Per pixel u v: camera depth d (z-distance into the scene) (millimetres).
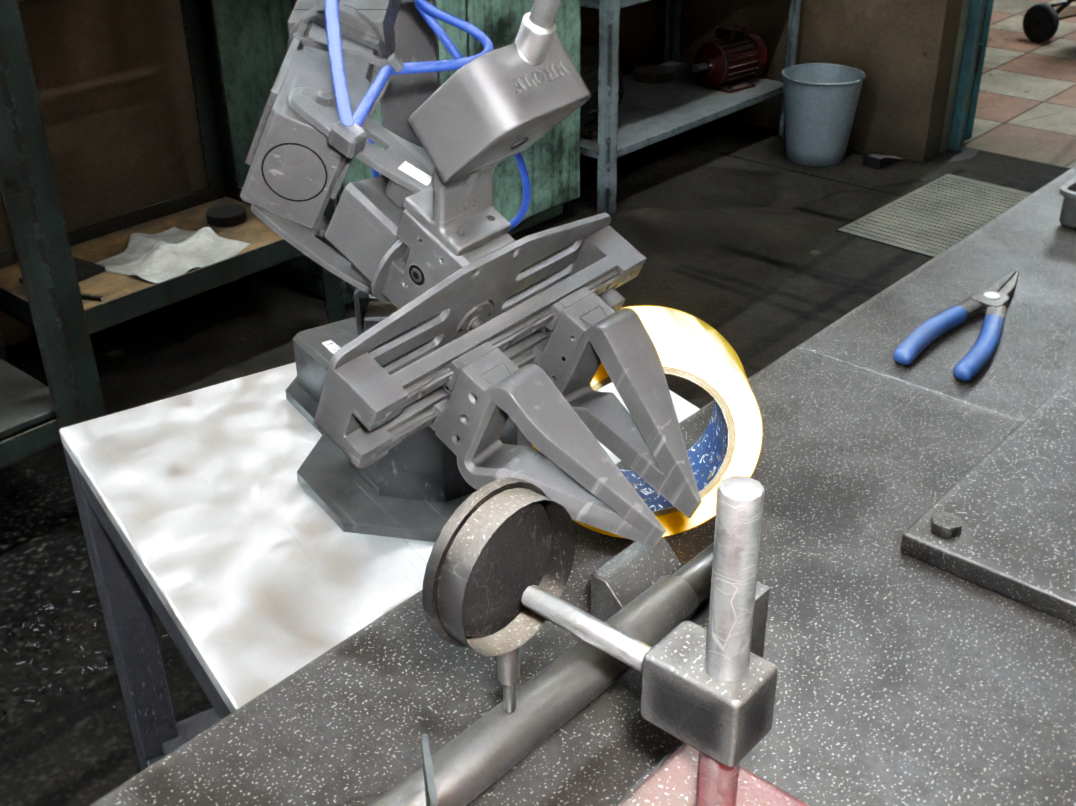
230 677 781
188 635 821
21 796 1448
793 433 688
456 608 375
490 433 451
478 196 450
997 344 766
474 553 372
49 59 2361
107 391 2318
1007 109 3869
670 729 353
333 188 499
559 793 461
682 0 3753
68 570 1832
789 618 548
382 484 939
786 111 3387
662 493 463
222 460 1010
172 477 988
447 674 519
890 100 3424
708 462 598
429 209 447
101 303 2075
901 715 494
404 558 889
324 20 562
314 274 2647
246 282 2702
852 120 3369
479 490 385
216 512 944
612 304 516
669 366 555
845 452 669
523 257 466
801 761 473
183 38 2562
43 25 2331
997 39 4686
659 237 2963
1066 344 779
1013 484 618
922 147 3414
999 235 942
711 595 330
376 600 847
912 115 3398
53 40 2355
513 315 458
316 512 942
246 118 2595
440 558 375
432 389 431
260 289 2723
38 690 1603
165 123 2594
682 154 3516
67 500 1996
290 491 968
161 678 1182
